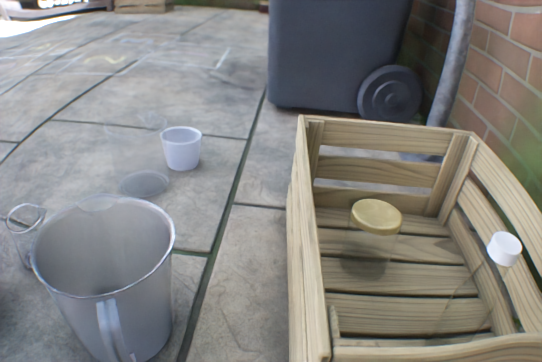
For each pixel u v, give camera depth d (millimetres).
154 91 1219
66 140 871
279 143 953
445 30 1085
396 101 1030
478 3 814
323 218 665
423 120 1192
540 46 558
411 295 530
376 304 504
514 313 500
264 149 915
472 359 245
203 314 481
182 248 586
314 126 598
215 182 763
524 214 436
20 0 3399
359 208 524
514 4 639
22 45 2004
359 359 237
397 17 940
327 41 993
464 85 941
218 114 1091
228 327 467
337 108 1107
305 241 365
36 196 663
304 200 404
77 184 713
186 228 627
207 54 1737
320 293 278
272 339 457
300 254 414
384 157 933
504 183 496
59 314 446
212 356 430
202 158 849
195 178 770
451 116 1017
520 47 630
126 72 1386
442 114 853
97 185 716
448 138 610
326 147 956
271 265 568
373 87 1019
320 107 1109
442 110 848
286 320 484
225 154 876
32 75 1369
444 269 575
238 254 583
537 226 399
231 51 1833
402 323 478
